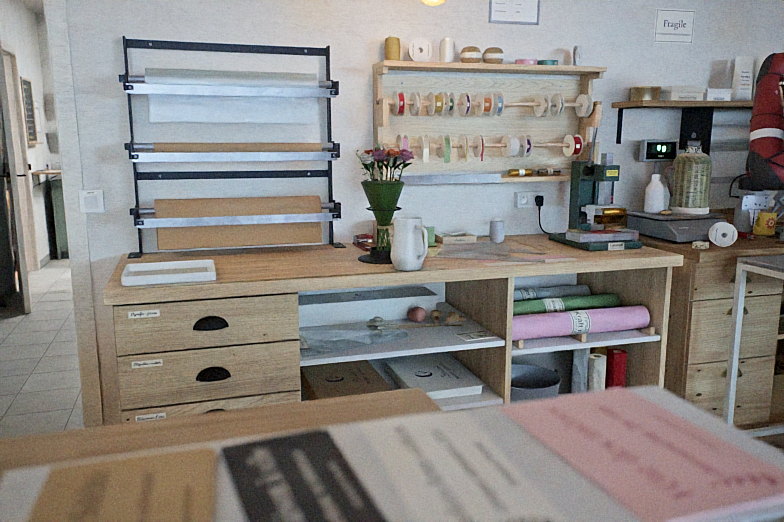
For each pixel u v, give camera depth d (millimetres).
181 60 2467
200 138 2534
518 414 635
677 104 2872
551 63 2767
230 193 2602
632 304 2730
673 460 547
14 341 4410
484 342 2358
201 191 2569
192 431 906
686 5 3053
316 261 2370
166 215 2387
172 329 1999
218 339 2045
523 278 3030
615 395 682
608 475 523
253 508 476
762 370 2779
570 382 3205
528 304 2673
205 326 2002
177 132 2506
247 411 970
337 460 545
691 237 2735
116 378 2599
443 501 485
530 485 508
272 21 2537
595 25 2937
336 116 2671
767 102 2428
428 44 2607
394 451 560
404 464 538
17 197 4917
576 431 599
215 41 2490
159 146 2369
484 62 2727
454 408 2366
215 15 2475
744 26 3163
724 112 3217
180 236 2409
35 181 6767
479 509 474
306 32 2580
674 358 2727
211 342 2040
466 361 2734
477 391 2463
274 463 540
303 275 2135
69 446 866
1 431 3092
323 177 2699
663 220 2825
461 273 2237
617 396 680
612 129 3054
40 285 6015
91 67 2386
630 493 498
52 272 6571
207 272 2043
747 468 537
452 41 2637
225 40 2500
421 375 2556
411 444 572
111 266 2521
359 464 548
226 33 2497
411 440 580
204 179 2564
